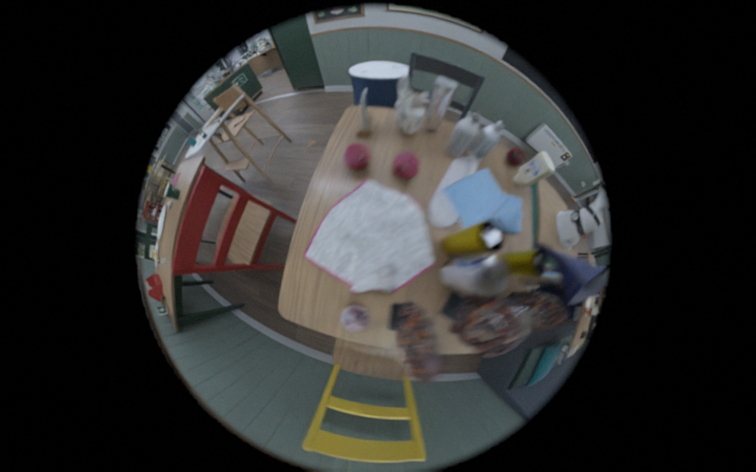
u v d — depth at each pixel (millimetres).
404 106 266
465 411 436
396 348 269
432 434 305
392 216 297
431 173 328
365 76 487
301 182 1147
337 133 352
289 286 292
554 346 397
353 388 652
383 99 603
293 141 1230
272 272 1036
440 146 342
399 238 300
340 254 290
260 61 1228
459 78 360
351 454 122
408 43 589
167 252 312
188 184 363
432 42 501
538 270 162
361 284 265
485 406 424
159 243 324
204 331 488
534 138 912
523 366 463
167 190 253
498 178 327
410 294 287
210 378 231
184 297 577
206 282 914
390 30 452
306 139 1227
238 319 857
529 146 1129
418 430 223
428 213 312
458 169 326
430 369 114
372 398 593
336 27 405
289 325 971
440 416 438
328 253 297
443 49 546
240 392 294
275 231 1086
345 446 152
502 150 345
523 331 154
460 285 219
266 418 236
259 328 901
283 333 960
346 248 292
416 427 238
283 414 309
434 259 297
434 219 307
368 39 597
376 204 307
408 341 178
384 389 687
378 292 289
